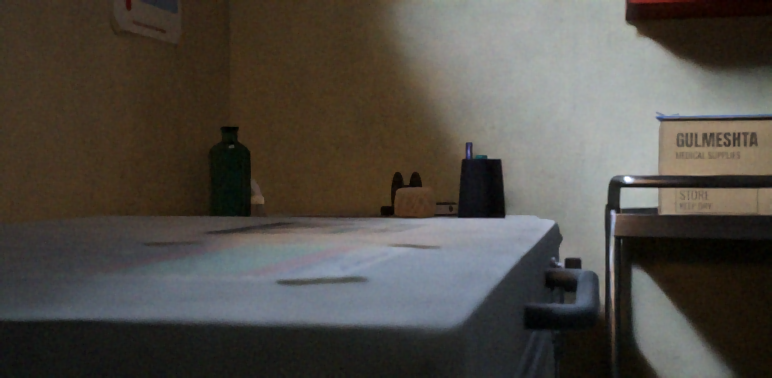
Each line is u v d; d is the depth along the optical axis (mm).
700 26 2239
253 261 717
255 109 2414
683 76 2247
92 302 490
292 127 2399
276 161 2408
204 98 2269
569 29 2286
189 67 2187
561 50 2290
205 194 2277
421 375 427
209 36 2298
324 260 726
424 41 2342
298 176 2399
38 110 1605
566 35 2288
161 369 446
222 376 441
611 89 2273
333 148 2384
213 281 586
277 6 2400
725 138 1880
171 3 2089
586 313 764
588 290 864
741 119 1923
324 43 2382
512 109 2311
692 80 2244
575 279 1053
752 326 2232
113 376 450
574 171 2290
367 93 2367
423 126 2346
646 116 2261
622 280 2277
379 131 2364
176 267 671
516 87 2309
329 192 2387
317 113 2388
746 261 2232
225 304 481
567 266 1178
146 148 1981
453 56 2332
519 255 809
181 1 2146
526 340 791
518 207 2313
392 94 2357
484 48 2319
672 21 2248
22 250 833
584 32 2281
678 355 2260
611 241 1886
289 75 2398
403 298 505
